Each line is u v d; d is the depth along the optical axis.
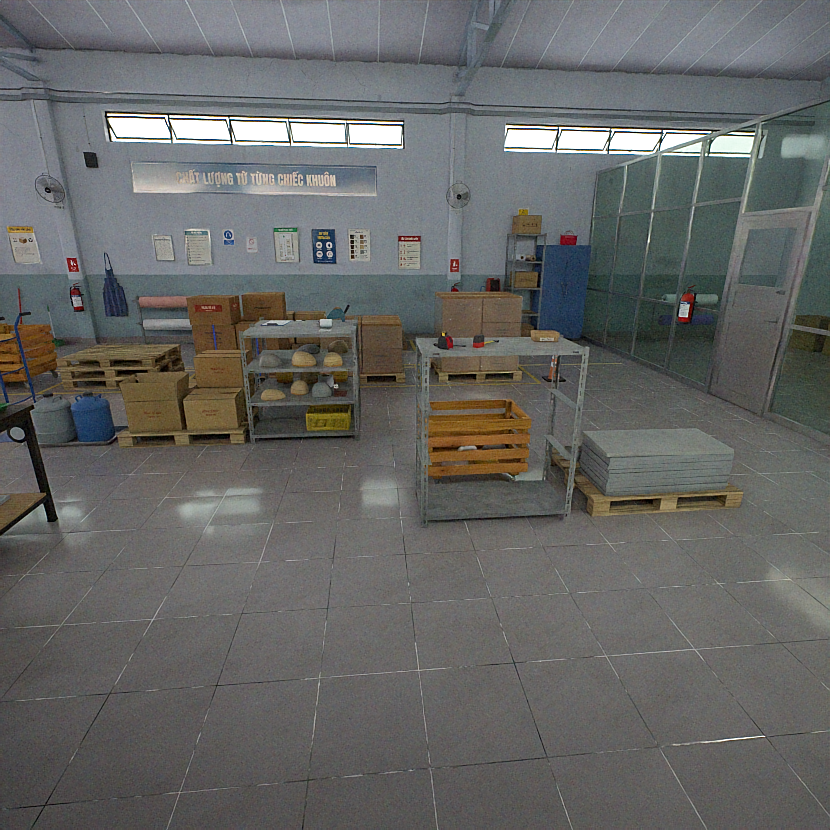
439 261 9.326
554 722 1.888
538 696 1.997
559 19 7.251
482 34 7.556
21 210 8.384
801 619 2.422
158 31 7.370
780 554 2.937
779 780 1.686
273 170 8.560
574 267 9.154
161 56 7.891
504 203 9.109
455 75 8.376
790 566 2.827
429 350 2.861
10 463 4.102
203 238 8.793
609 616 2.434
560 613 2.452
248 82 8.117
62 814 1.573
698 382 6.414
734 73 8.705
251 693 2.003
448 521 3.271
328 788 1.653
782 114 4.998
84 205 8.452
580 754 1.770
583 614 2.447
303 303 9.327
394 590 2.610
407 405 5.671
